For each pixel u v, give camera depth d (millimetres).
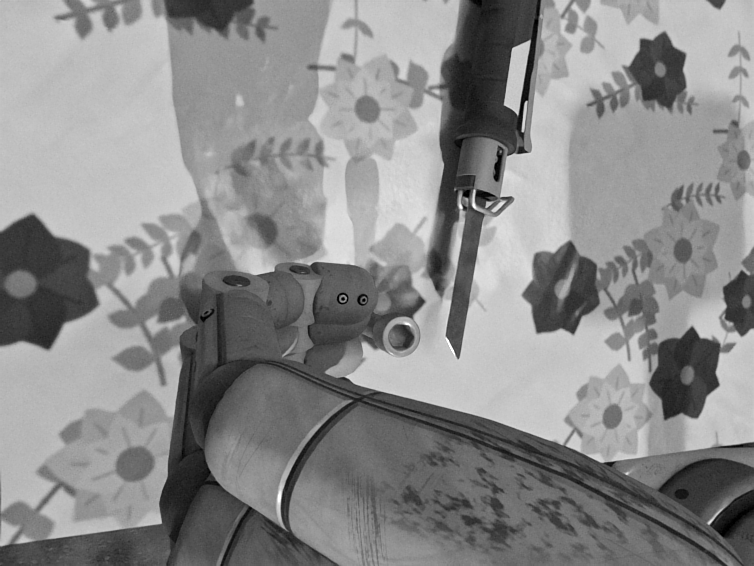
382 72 245
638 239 305
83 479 210
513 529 58
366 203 246
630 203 301
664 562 55
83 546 867
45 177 200
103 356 210
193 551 82
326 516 66
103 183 207
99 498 212
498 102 236
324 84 236
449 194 261
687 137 314
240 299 112
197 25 216
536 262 281
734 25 323
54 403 205
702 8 313
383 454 67
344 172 241
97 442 211
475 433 68
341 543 66
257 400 75
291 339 158
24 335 200
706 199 322
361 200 245
